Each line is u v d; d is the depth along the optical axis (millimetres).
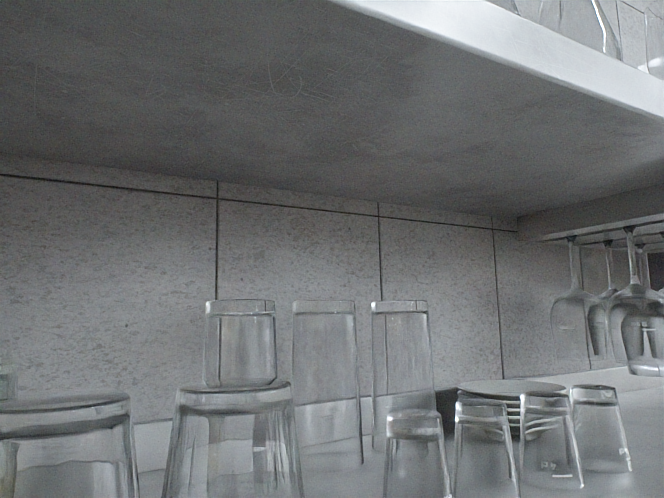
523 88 304
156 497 349
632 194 557
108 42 245
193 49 253
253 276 504
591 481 363
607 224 581
